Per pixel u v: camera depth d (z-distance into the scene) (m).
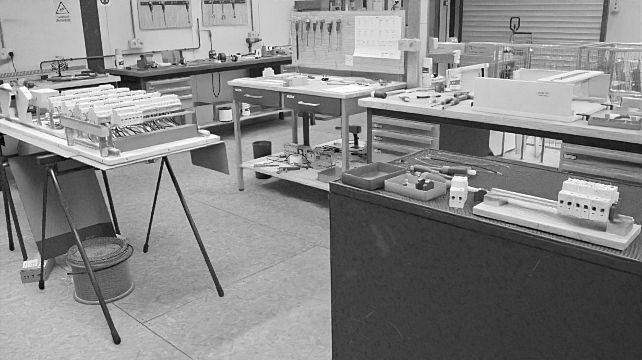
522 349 1.379
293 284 3.001
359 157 4.705
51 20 5.170
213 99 6.685
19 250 3.500
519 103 2.846
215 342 2.490
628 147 2.508
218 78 6.679
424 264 1.532
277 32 7.208
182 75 5.527
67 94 2.988
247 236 3.648
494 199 1.406
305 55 4.611
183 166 5.315
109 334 2.564
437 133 3.175
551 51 9.092
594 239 1.220
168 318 2.692
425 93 3.645
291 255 3.354
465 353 1.504
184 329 2.597
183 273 3.153
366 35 4.134
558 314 1.291
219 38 6.579
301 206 4.174
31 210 3.181
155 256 3.379
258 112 6.684
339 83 3.974
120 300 2.869
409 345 1.639
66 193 3.334
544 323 1.321
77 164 3.420
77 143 2.616
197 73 5.649
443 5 9.845
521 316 1.360
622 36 8.349
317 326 2.600
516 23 9.385
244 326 2.613
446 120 3.136
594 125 2.605
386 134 3.386
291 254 3.367
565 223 1.293
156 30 5.973
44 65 5.204
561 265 1.259
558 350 1.311
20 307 2.812
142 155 2.406
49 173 2.555
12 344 2.492
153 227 3.834
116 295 2.876
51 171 2.551
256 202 4.282
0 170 3.151
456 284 1.473
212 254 3.391
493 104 2.946
